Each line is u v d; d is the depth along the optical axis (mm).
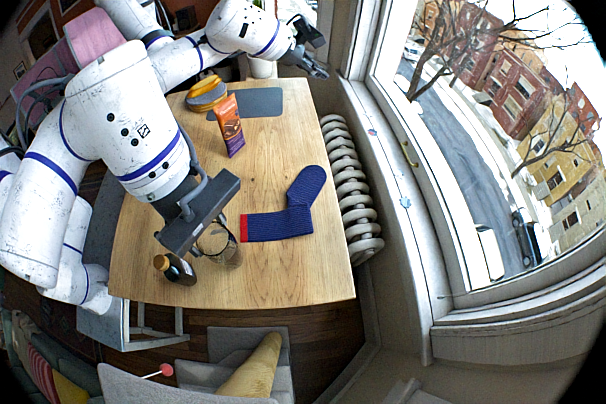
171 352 863
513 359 139
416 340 510
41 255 84
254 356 435
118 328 440
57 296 267
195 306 416
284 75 1482
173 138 199
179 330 841
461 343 311
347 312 1051
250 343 920
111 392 105
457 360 302
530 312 155
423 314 480
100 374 116
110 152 147
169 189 214
